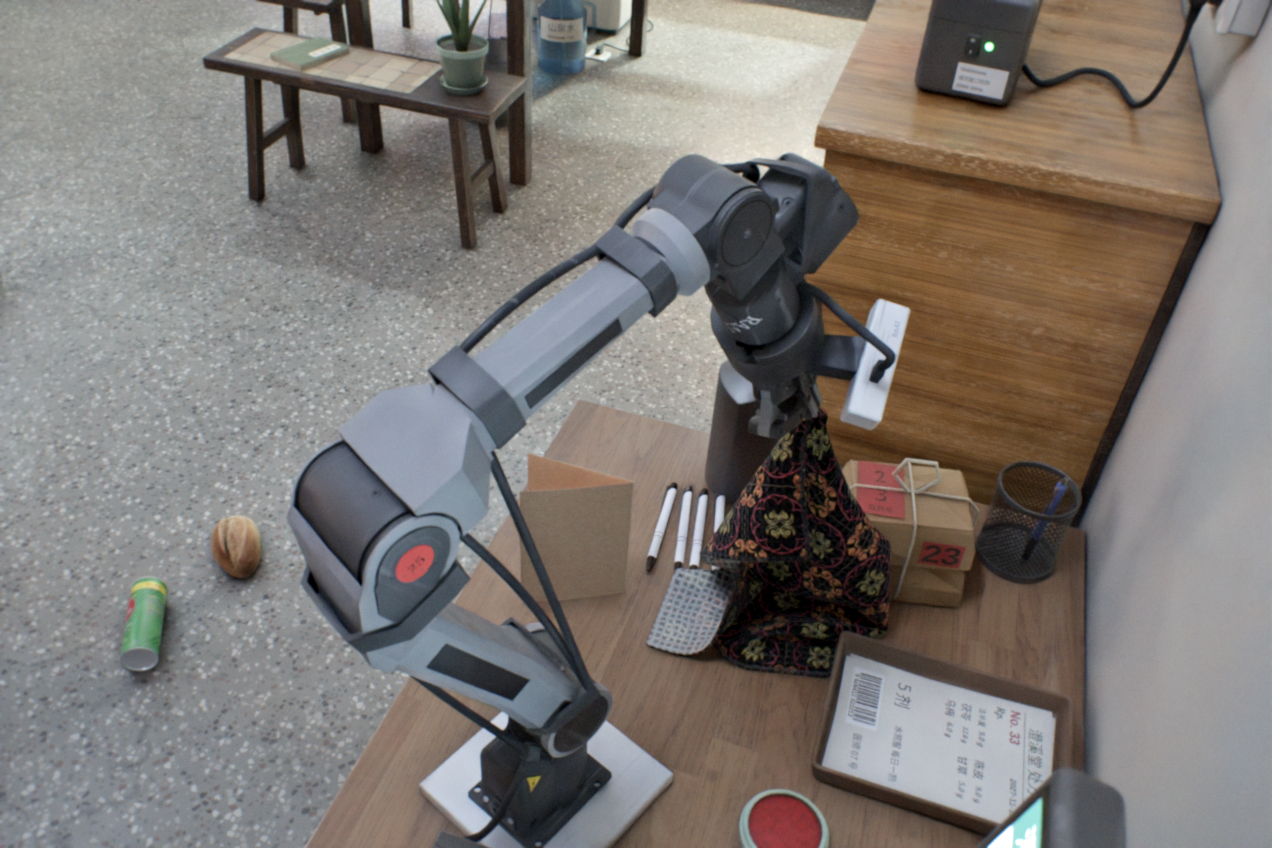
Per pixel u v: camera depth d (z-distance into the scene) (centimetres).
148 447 251.7
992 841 48.3
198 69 418.5
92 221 327.8
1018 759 94.5
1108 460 116.6
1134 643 90.1
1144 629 88.3
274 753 192.0
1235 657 67.8
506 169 368.4
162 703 198.7
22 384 266.8
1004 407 117.1
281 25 458.1
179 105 393.0
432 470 56.5
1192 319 97.4
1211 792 66.2
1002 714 98.0
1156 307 105.0
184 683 202.3
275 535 232.5
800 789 91.8
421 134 385.5
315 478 58.8
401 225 335.8
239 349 282.5
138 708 197.6
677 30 478.9
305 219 335.5
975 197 104.5
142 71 414.2
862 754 94.0
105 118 381.7
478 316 300.0
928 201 106.3
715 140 394.7
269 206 340.5
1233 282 87.9
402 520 56.0
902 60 118.6
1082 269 105.2
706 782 91.8
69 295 297.2
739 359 75.7
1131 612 93.3
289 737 194.7
